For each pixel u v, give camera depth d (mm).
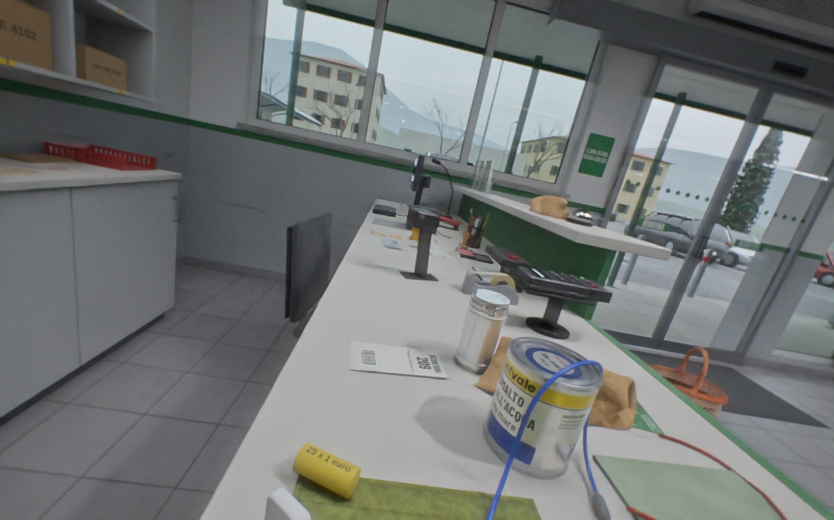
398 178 2861
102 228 1479
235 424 1480
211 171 2786
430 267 1121
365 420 409
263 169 2798
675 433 515
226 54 2564
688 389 2036
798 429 2443
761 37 2681
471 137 2872
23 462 1153
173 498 1142
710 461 469
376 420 413
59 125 1672
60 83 1639
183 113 2590
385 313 710
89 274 1457
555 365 392
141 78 1779
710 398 2001
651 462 436
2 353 1163
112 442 1286
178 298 2408
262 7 2560
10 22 1146
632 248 883
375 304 743
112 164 1725
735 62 2575
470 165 2962
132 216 1641
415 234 941
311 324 602
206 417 1483
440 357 585
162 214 1859
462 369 563
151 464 1236
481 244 1736
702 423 557
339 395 442
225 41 2541
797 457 2111
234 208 2874
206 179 2801
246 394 1662
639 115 2749
